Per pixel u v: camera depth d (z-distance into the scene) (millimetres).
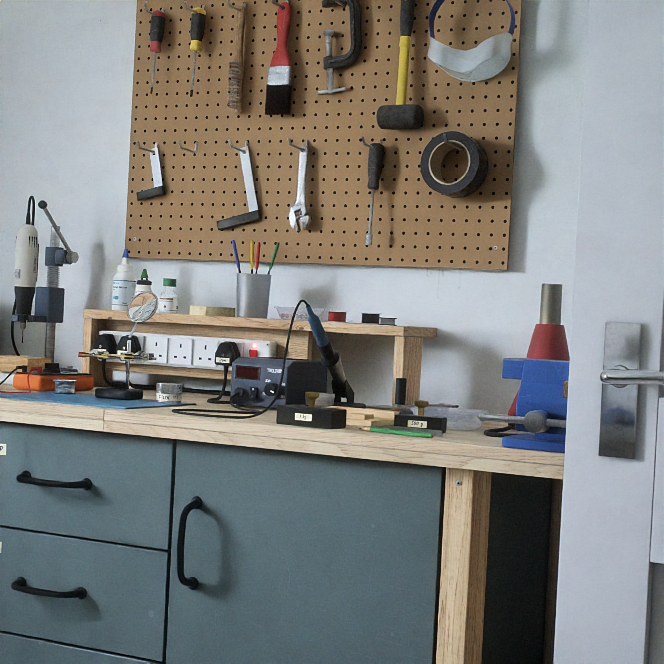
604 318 1561
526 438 1950
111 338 2816
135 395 2488
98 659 2308
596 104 1569
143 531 2268
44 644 2360
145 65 2943
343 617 2097
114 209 3003
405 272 2681
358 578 2086
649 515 1531
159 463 2255
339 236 2724
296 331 2670
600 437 1556
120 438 2292
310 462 2126
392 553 2060
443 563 2022
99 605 2308
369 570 2078
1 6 3156
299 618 2132
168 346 2772
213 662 2203
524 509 2334
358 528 2087
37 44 3107
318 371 2527
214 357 2715
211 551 2207
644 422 1536
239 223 2813
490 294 2600
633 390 1538
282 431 2115
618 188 1555
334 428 2115
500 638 2265
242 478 2182
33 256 2886
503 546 2255
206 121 2870
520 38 2578
